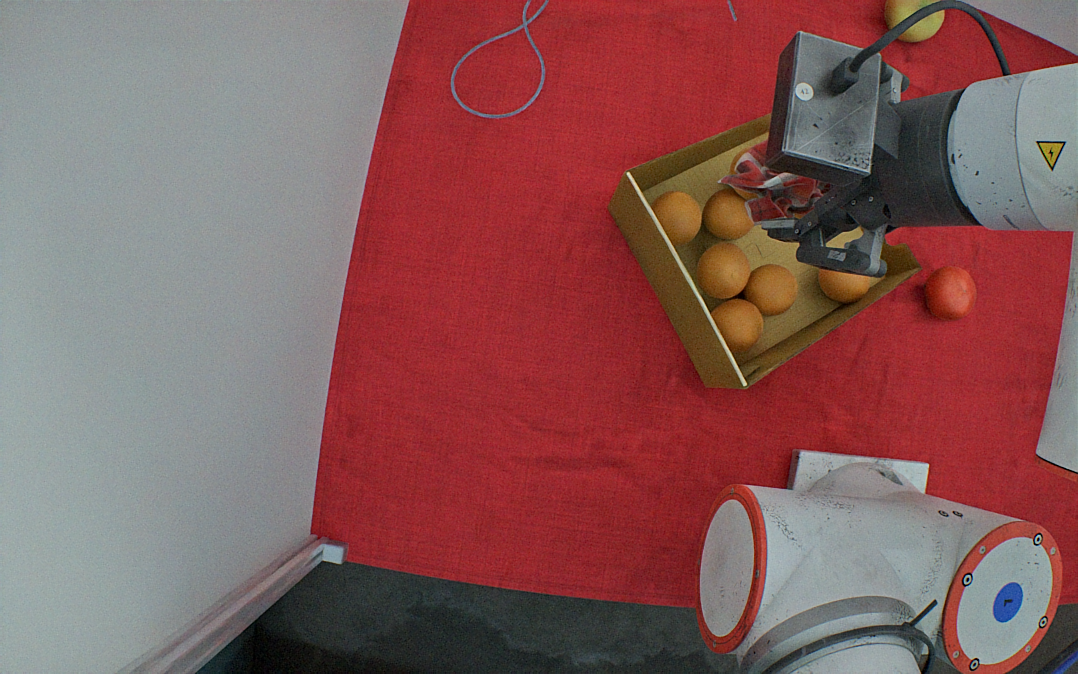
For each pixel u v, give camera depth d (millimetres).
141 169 224
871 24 569
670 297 505
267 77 319
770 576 305
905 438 534
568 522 529
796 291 496
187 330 285
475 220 550
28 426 175
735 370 439
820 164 248
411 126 557
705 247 539
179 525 293
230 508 357
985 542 302
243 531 379
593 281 546
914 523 330
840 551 305
